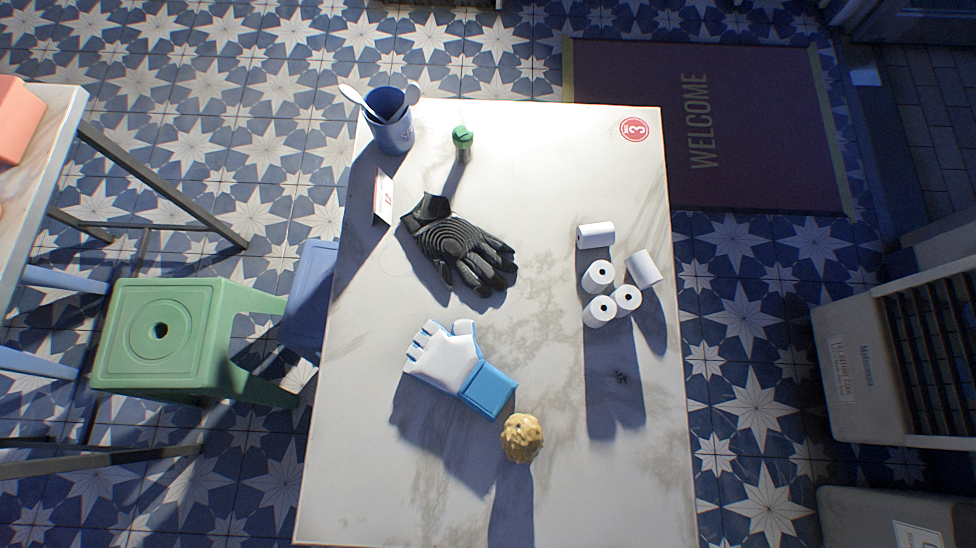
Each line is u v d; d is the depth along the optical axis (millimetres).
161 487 1317
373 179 797
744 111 1722
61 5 1894
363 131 828
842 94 1753
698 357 1435
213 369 1000
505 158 810
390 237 762
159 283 1041
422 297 729
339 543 620
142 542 1273
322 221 1583
